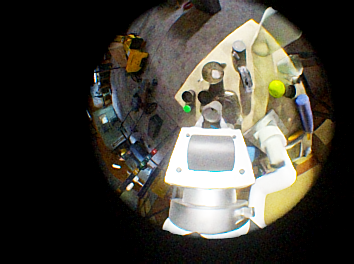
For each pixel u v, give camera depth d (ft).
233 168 0.195
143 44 2.959
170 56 3.359
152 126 5.225
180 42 2.874
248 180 0.168
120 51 1.643
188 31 2.489
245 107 1.111
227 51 0.825
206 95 1.193
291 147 1.077
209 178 0.181
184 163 0.216
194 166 0.191
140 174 17.889
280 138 0.840
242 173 0.186
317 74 1.343
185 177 0.177
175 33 2.606
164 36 2.744
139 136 10.196
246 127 1.245
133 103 3.539
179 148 0.262
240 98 1.076
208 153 0.200
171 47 3.081
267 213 0.909
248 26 0.545
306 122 0.664
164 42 2.957
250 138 1.261
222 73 0.960
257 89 0.948
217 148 0.209
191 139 0.229
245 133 1.264
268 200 1.400
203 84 1.128
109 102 11.395
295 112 0.857
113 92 8.652
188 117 4.847
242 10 1.311
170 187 6.346
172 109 4.942
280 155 0.605
